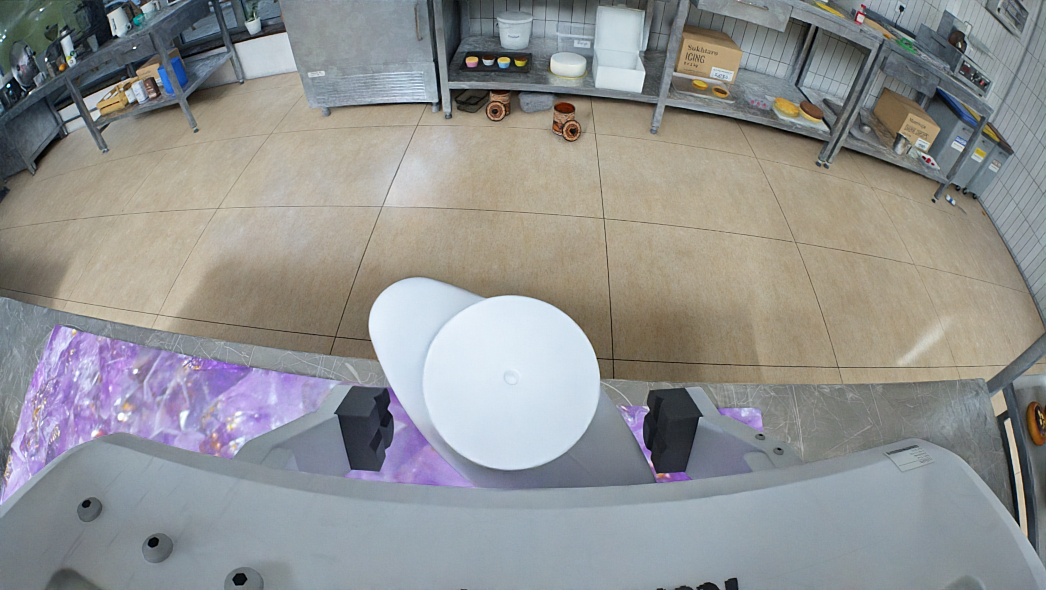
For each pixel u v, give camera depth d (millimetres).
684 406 101
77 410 306
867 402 336
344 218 1666
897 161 1821
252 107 2308
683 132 2077
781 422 331
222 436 314
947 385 338
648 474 96
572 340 76
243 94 2449
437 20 1634
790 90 2119
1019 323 1387
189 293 1446
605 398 101
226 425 320
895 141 1831
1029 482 242
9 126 1784
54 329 364
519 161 1874
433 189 1761
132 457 58
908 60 1301
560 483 91
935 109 1866
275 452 79
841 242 1658
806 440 319
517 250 1568
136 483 52
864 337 1358
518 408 70
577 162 1878
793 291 1482
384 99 1993
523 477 90
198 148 2074
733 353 1328
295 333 1354
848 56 1938
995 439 285
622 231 1633
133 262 1550
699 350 1336
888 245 1673
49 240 1694
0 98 1504
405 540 53
